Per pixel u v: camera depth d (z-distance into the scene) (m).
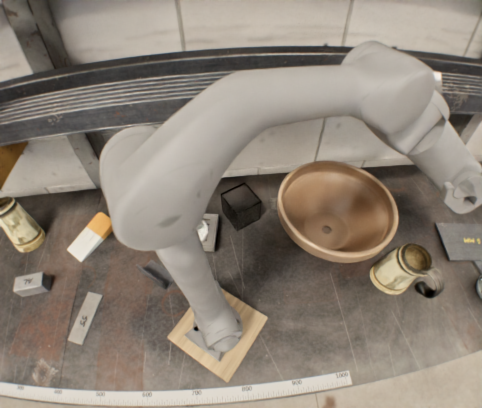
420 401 1.102
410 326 0.548
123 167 0.162
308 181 0.717
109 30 0.562
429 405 1.084
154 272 0.645
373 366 0.503
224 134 0.157
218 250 0.685
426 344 0.521
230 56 0.447
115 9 0.528
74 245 0.689
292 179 0.683
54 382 0.485
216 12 0.561
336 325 0.561
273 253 0.676
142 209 0.156
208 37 0.604
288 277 0.636
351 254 0.528
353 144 0.913
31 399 0.458
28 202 0.800
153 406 0.469
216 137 0.155
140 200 0.153
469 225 0.690
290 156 0.934
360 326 0.557
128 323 0.572
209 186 0.173
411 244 0.506
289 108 0.173
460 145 0.291
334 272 0.640
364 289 0.609
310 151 0.923
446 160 0.291
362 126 0.853
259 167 0.968
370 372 0.497
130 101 0.356
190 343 0.537
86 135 0.681
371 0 0.551
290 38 0.621
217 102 0.153
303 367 0.512
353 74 0.190
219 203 0.780
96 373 0.503
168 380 0.500
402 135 0.260
